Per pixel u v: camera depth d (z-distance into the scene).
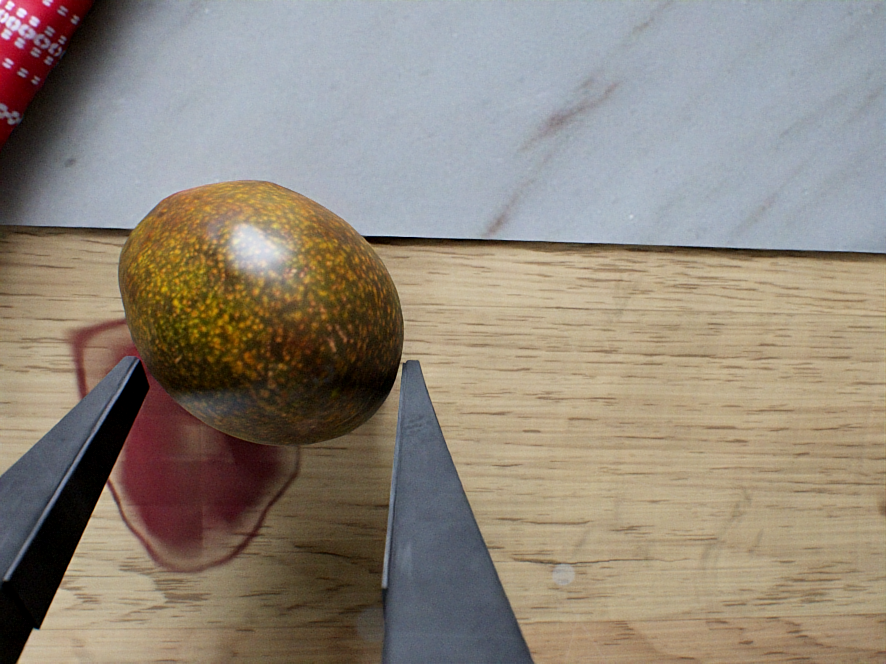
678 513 0.268
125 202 0.236
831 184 0.256
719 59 0.247
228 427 0.186
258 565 0.256
